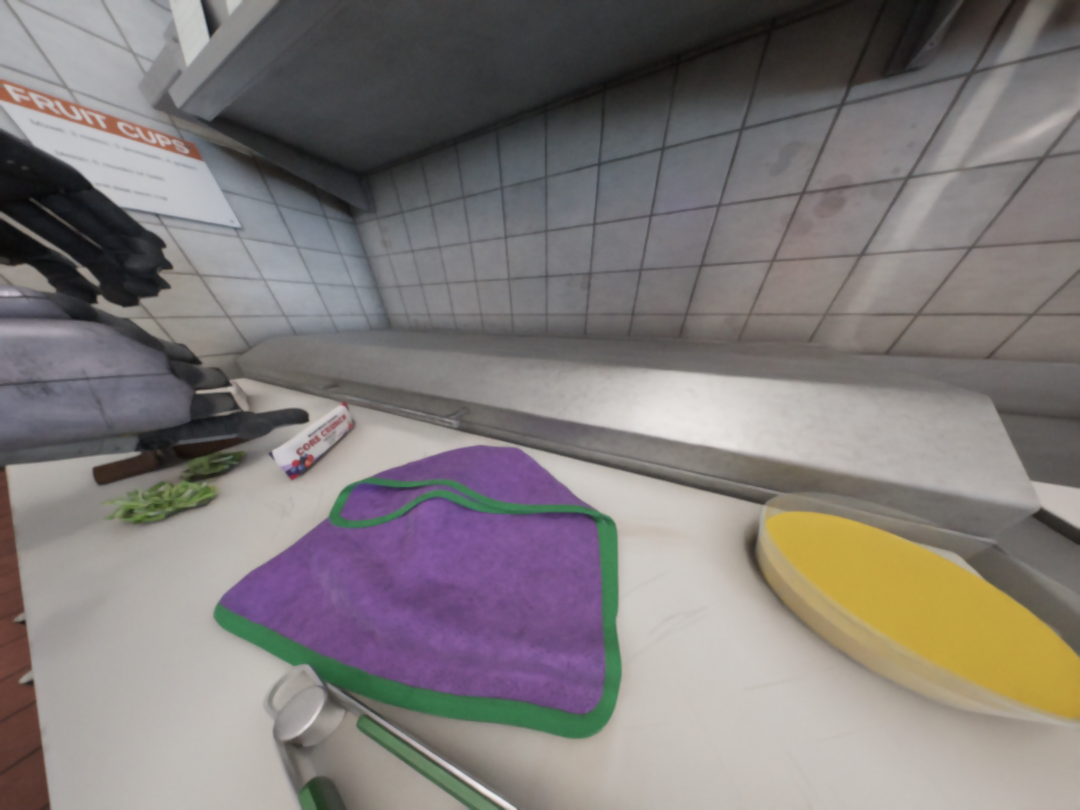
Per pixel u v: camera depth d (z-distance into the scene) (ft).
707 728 0.325
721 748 0.310
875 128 1.086
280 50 0.976
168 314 1.768
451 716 0.327
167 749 0.312
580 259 1.833
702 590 0.486
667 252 1.602
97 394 0.567
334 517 0.601
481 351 1.329
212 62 1.038
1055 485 0.717
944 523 0.559
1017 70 0.912
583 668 0.357
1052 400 1.214
